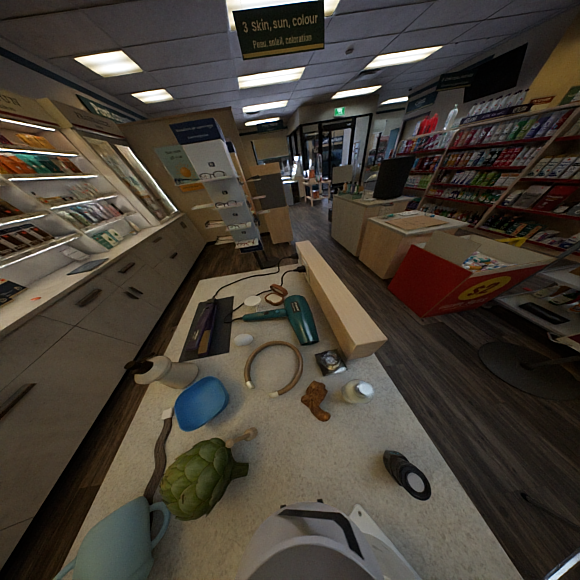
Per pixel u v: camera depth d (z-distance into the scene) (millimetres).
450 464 742
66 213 1407
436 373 1039
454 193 2570
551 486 664
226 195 981
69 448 873
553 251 1800
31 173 1229
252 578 60
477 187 2235
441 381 1001
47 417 834
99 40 1644
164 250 2079
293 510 93
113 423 1051
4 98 1138
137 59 1964
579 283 908
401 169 1442
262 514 238
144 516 229
